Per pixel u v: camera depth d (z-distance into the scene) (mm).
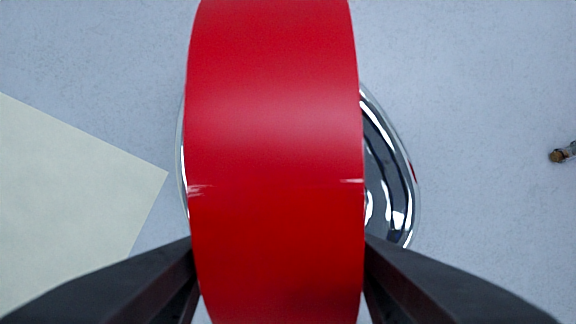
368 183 363
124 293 81
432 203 409
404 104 395
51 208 390
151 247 400
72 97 379
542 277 425
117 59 377
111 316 71
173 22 375
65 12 370
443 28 388
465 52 392
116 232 396
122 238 397
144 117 384
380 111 340
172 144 389
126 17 373
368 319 421
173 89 383
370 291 121
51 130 381
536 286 426
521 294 426
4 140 380
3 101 376
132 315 79
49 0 368
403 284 94
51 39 372
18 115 378
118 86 380
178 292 118
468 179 408
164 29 376
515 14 390
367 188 364
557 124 405
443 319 75
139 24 374
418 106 396
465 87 396
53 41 372
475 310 74
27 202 388
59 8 369
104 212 393
